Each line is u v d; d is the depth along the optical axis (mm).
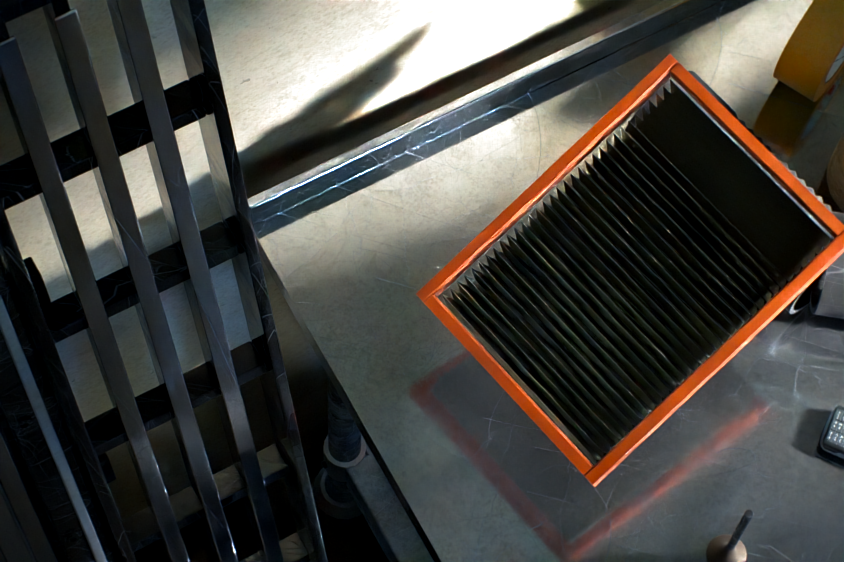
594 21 2329
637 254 2029
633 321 2014
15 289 1766
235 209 1801
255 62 2024
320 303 2164
